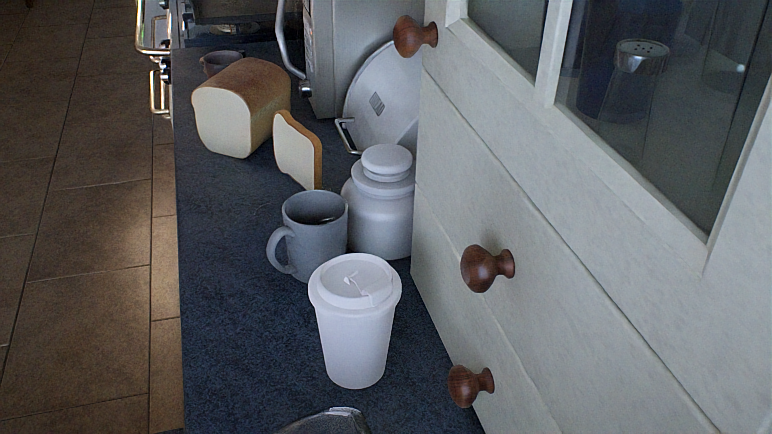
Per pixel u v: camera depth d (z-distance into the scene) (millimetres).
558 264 466
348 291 655
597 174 406
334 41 1119
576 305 449
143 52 1520
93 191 2661
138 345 1990
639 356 385
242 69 1098
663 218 357
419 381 725
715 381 325
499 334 592
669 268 347
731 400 316
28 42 3944
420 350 762
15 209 2549
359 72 1142
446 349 754
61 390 1847
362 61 1152
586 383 451
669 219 355
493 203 563
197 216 968
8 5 4480
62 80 3516
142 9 1734
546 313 495
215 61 1307
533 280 508
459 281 677
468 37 579
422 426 677
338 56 1135
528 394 548
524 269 521
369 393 710
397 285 668
